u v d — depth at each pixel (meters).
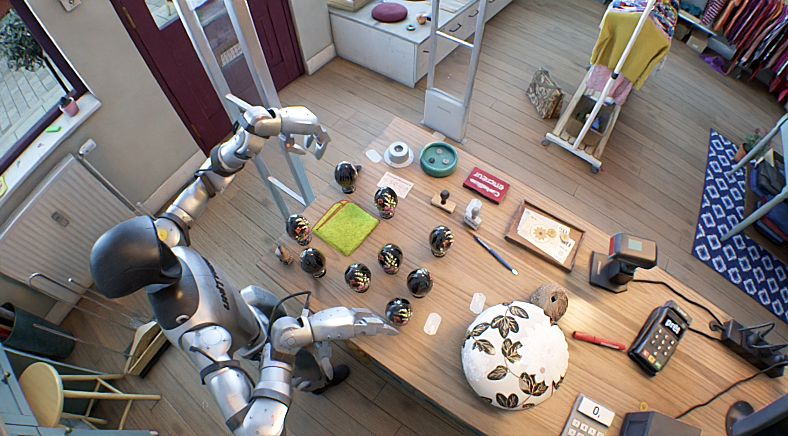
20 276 1.218
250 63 0.650
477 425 0.688
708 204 2.052
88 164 1.381
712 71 2.855
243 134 0.662
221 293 0.665
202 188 0.731
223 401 0.500
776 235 1.641
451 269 0.855
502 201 0.947
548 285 0.768
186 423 1.430
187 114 1.885
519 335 0.644
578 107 2.208
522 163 2.168
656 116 2.443
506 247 0.883
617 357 0.749
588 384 0.722
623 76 1.641
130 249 0.441
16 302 1.307
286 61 2.336
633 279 0.834
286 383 0.554
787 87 2.479
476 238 0.890
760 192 1.845
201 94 1.902
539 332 0.647
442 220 0.917
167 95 1.694
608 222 1.978
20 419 0.696
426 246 0.883
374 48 2.373
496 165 2.155
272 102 0.751
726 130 2.433
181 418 1.439
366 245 0.882
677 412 0.677
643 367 0.723
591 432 0.658
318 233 0.891
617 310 0.803
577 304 0.813
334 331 0.616
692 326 0.776
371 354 0.759
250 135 0.661
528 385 0.604
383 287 0.832
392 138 1.045
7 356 0.890
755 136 2.095
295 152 0.776
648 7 1.218
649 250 0.698
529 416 0.694
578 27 2.997
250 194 2.041
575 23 3.032
